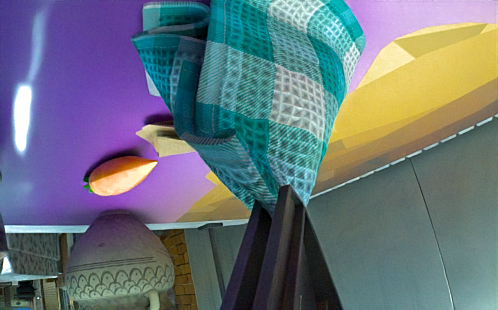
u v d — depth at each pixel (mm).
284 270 89
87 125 257
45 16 139
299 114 137
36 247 1098
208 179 487
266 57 141
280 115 135
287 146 133
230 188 143
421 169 693
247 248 95
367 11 191
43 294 9333
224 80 131
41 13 136
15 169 301
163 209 621
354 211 831
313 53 166
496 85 350
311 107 141
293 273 89
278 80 138
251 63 136
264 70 138
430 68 280
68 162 318
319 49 173
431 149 676
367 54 242
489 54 266
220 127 127
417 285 665
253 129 133
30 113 217
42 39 153
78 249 479
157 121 281
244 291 82
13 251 901
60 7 137
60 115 232
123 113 254
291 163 132
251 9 162
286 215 102
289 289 83
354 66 226
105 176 312
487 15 203
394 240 730
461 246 596
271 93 136
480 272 553
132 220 548
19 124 226
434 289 630
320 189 764
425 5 189
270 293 72
